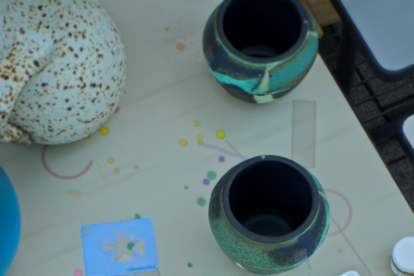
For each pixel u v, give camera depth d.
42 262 1.254
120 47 1.225
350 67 1.557
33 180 1.289
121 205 1.280
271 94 1.258
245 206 1.256
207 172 1.296
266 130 1.316
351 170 1.300
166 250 1.261
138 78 1.338
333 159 1.305
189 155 1.304
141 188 1.288
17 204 1.156
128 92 1.331
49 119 1.201
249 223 1.261
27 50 1.141
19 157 1.299
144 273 1.251
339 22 2.197
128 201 1.282
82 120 1.217
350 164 1.303
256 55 1.338
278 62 1.227
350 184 1.294
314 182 1.174
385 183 1.295
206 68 1.344
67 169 1.295
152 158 1.301
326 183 1.294
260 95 1.257
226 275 1.252
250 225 1.261
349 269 1.257
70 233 1.267
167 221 1.274
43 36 1.145
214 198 1.186
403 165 2.090
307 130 1.317
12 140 1.242
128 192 1.286
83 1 1.196
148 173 1.295
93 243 1.262
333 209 1.282
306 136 1.315
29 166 1.295
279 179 1.236
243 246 1.163
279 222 1.262
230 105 1.327
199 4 1.375
